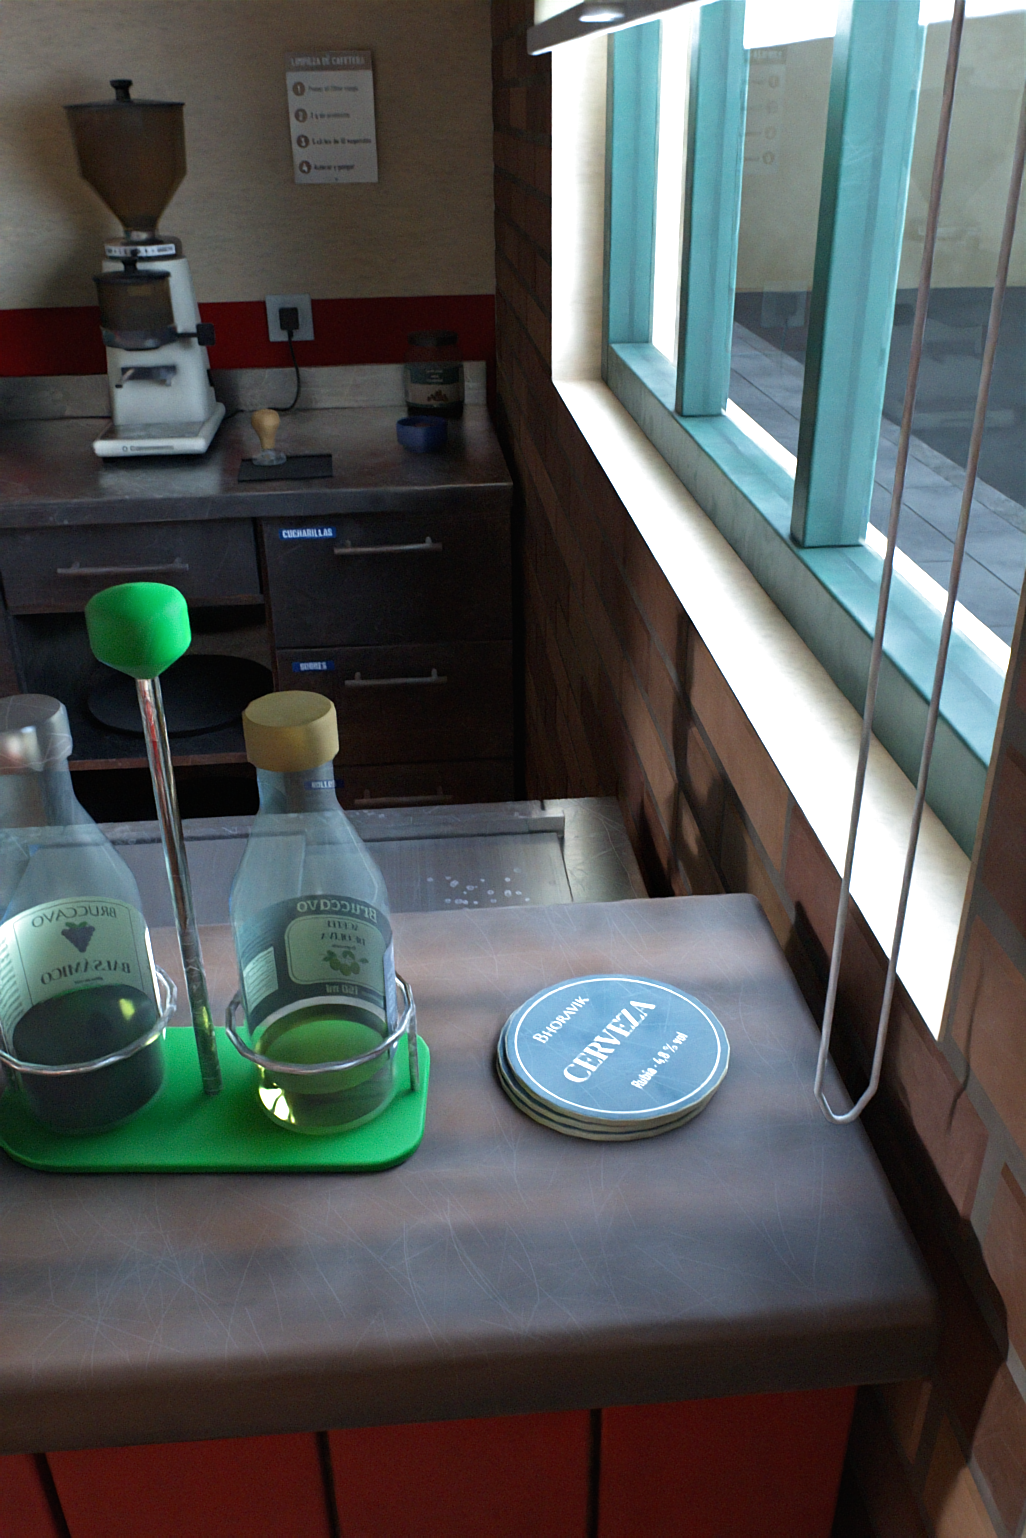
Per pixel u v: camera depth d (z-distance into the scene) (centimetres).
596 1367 41.3
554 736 176.0
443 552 205.1
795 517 82.9
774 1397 50.8
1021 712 39.7
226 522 199.9
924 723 62.1
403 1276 43.0
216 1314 41.7
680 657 89.5
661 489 113.2
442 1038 53.9
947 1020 46.7
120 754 223.4
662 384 128.9
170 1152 47.6
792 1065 52.0
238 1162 47.1
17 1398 39.9
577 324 154.1
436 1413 41.8
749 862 73.3
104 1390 40.0
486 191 232.9
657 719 99.4
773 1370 42.1
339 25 218.5
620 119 139.3
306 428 232.3
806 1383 42.6
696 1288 42.4
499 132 215.9
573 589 148.9
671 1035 52.6
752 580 91.8
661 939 59.9
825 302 74.9
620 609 114.4
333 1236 44.6
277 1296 42.4
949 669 64.7
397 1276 43.0
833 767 66.4
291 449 218.5
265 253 234.8
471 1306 41.9
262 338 241.8
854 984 56.1
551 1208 45.6
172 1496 50.7
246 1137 48.2
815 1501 54.5
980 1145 44.0
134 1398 40.2
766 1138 48.4
